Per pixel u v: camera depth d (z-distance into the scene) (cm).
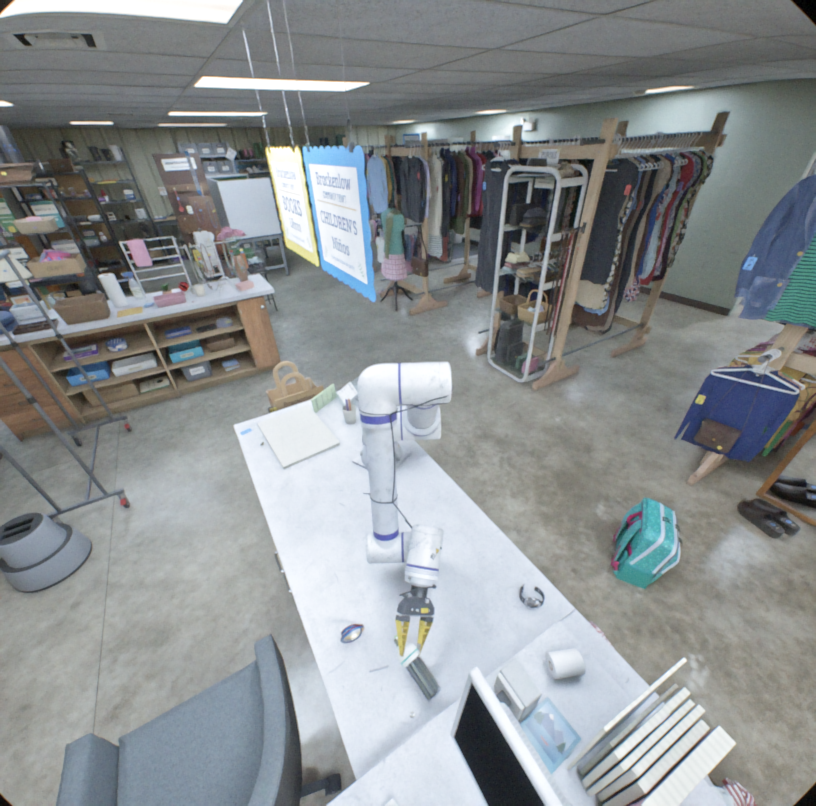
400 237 515.5
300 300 616.3
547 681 98.8
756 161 435.7
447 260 635.3
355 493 163.9
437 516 152.3
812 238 182.7
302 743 160.7
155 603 212.7
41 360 316.9
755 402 231.4
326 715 168.0
